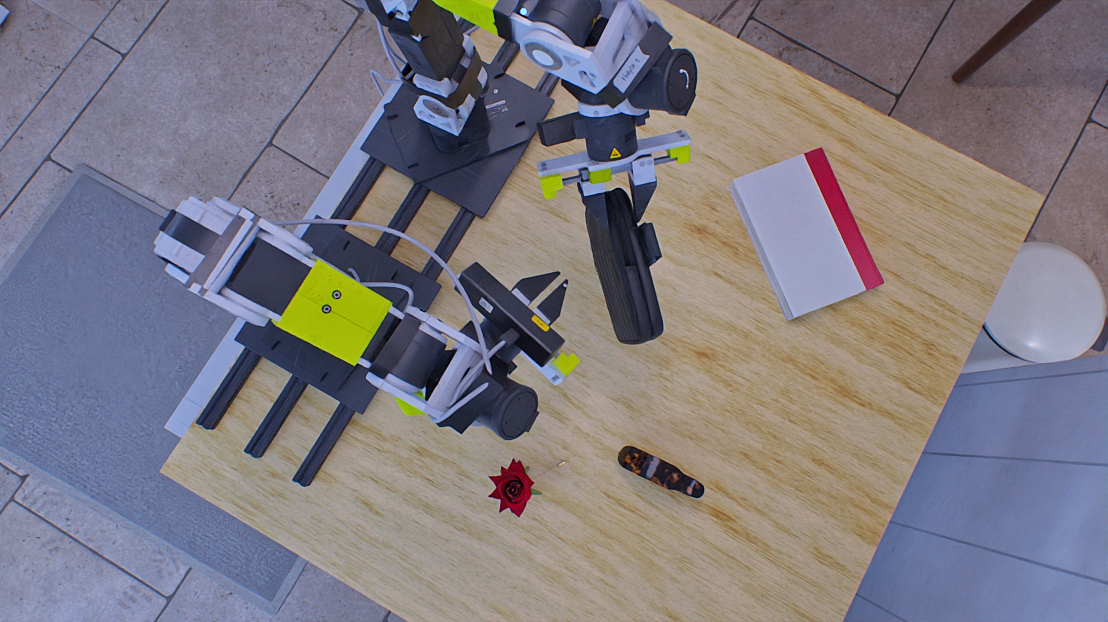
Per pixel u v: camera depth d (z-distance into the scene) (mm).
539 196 1006
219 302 558
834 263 966
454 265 988
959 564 1098
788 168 988
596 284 986
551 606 915
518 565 923
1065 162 1834
